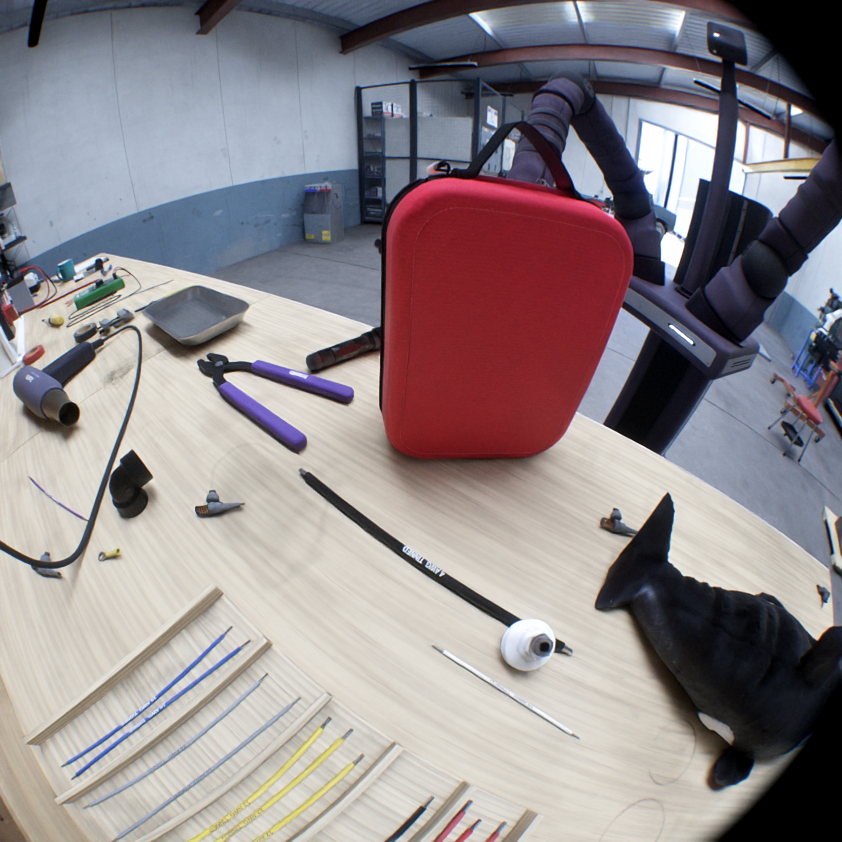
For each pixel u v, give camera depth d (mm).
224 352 516
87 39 1073
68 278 1135
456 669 191
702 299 396
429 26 2697
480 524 281
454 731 155
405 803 113
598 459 321
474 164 186
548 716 147
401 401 285
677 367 652
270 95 2881
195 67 2058
